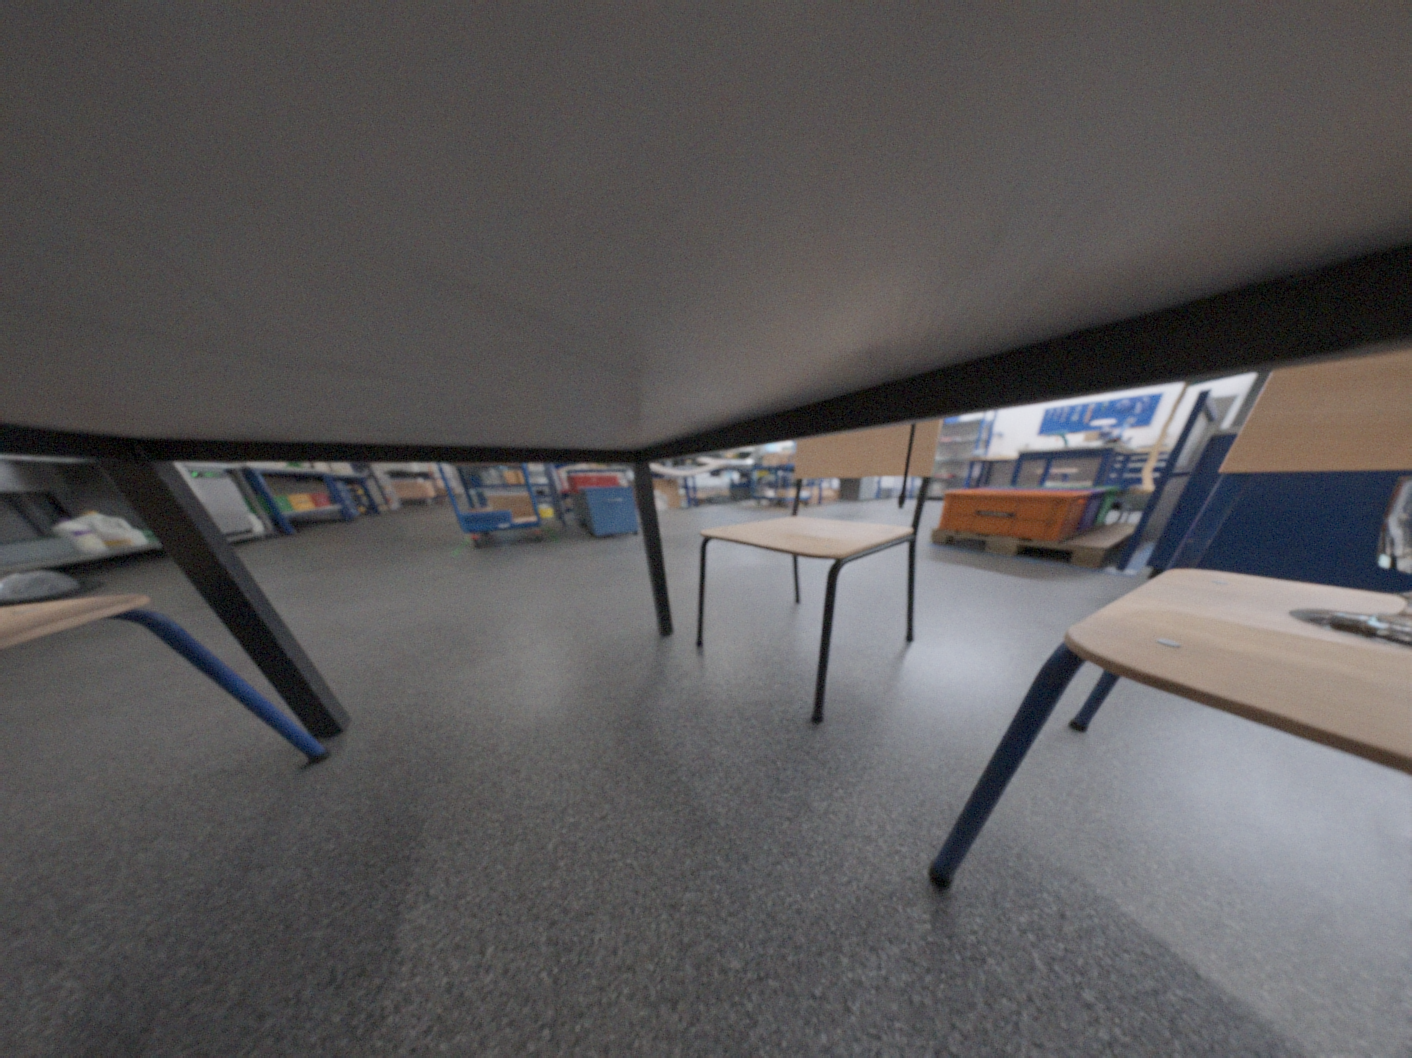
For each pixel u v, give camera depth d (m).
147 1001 0.303
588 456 0.718
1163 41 0.053
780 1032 0.278
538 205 0.081
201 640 1.025
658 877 0.388
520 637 0.996
